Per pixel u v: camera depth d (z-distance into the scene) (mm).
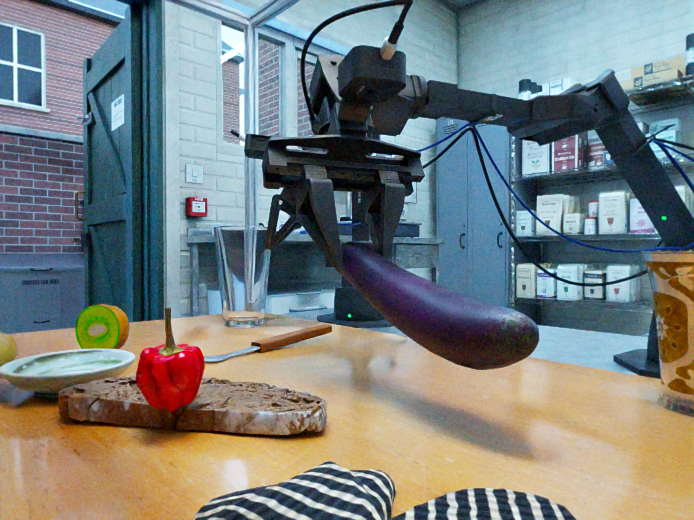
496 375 428
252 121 881
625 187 2929
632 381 408
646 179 604
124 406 302
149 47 2188
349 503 162
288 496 172
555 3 3228
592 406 342
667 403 335
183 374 279
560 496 216
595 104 531
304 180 414
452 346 279
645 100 2703
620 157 611
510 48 3467
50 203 4469
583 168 2878
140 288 2269
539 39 3310
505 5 3492
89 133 2853
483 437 285
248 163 881
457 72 3788
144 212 2221
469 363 277
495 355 263
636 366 637
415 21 3415
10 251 4258
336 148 431
